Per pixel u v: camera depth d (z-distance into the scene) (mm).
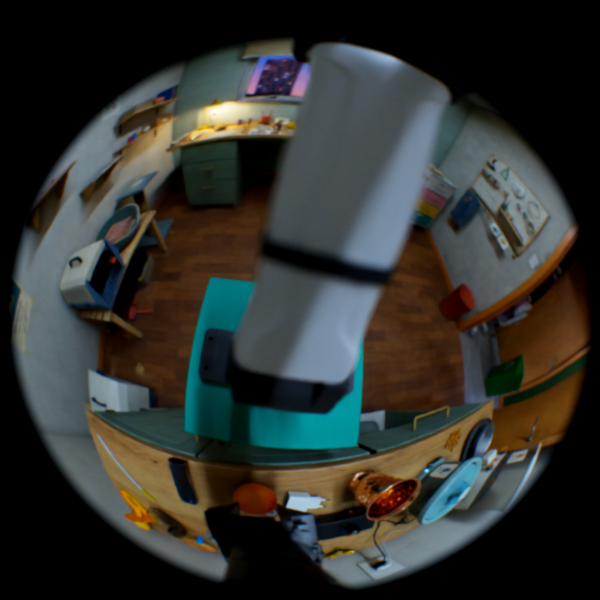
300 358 96
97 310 593
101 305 523
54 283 241
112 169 367
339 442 234
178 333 1034
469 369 1303
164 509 117
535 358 750
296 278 69
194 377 235
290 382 121
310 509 205
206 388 233
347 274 65
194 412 217
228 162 995
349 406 257
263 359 97
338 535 141
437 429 324
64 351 355
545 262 303
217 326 267
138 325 987
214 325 266
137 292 1059
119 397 514
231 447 328
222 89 441
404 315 1352
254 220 1438
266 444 219
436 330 1367
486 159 490
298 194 52
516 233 553
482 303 1143
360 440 392
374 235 57
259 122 983
